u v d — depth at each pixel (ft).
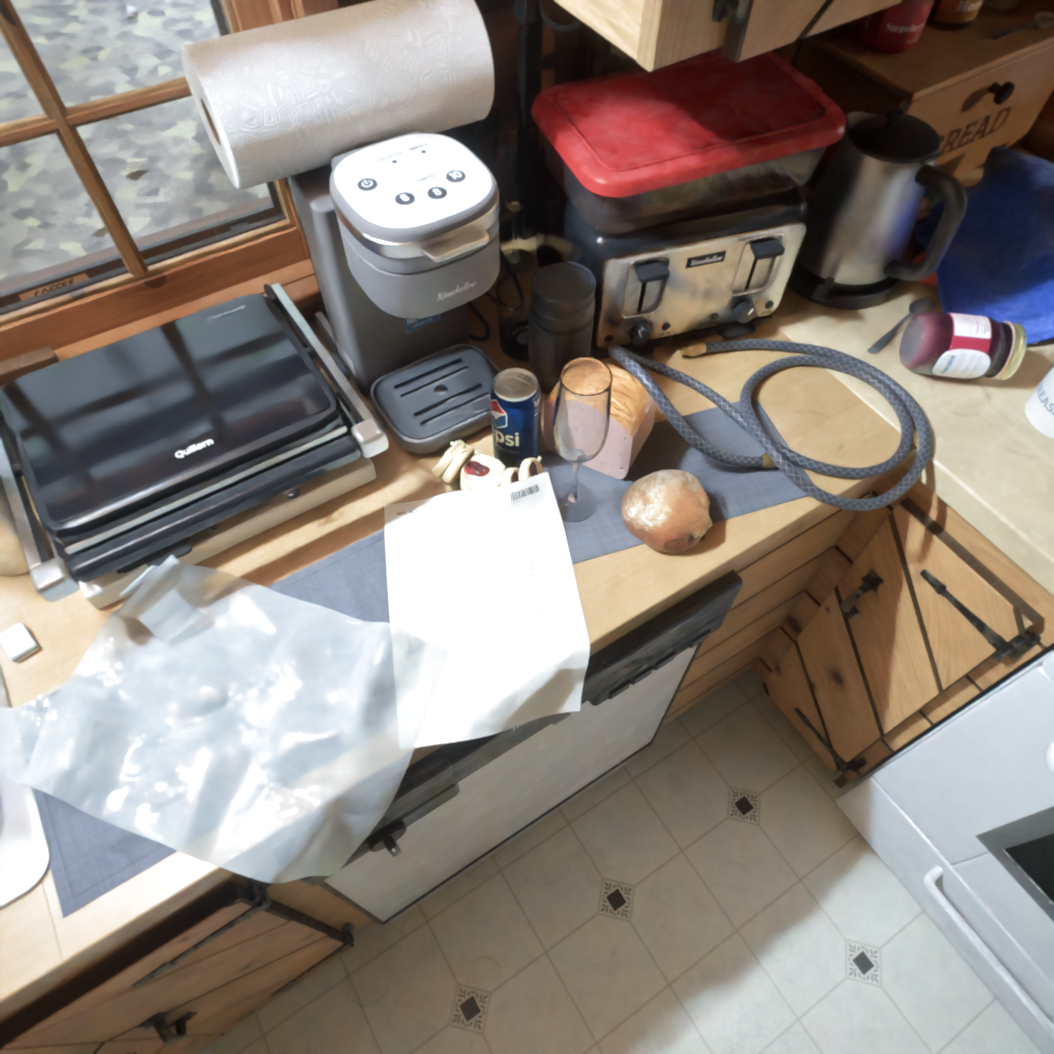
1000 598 3.158
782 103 2.930
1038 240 3.584
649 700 3.890
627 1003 4.610
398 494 3.005
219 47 2.251
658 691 3.849
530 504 2.866
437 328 3.185
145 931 2.549
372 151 2.445
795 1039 4.523
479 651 2.635
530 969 4.702
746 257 3.129
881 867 5.035
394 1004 4.600
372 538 2.887
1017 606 3.127
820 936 4.814
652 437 3.166
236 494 2.513
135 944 2.535
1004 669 3.419
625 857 5.052
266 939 3.202
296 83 2.292
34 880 2.230
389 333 3.057
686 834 5.134
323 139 2.413
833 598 4.131
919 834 4.365
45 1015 2.428
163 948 2.541
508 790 3.612
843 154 3.240
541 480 2.859
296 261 3.442
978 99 3.725
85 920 2.186
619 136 2.804
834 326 3.543
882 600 3.794
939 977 4.703
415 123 2.540
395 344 3.119
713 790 5.292
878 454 3.130
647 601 2.752
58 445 2.595
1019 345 3.158
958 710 4.278
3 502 2.569
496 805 3.707
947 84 3.481
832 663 4.426
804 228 3.070
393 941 4.779
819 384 3.342
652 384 2.832
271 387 2.749
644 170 2.695
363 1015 4.570
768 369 3.331
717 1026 4.553
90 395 2.720
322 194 2.552
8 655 2.624
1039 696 3.128
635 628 2.836
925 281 3.641
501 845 4.548
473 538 2.892
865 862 5.050
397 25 2.378
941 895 4.255
